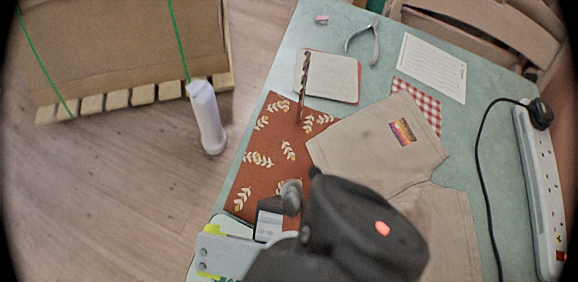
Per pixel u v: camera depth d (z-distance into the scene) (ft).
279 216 0.778
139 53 3.593
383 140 1.397
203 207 3.662
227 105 4.445
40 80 3.340
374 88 1.574
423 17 2.264
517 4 1.708
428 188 1.293
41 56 3.105
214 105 3.357
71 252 3.223
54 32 2.956
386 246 0.296
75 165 3.770
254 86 4.664
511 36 1.852
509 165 1.405
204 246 0.675
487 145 1.454
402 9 2.289
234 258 0.683
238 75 4.749
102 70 3.587
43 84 3.400
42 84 3.394
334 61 1.626
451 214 1.247
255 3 5.673
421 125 1.466
